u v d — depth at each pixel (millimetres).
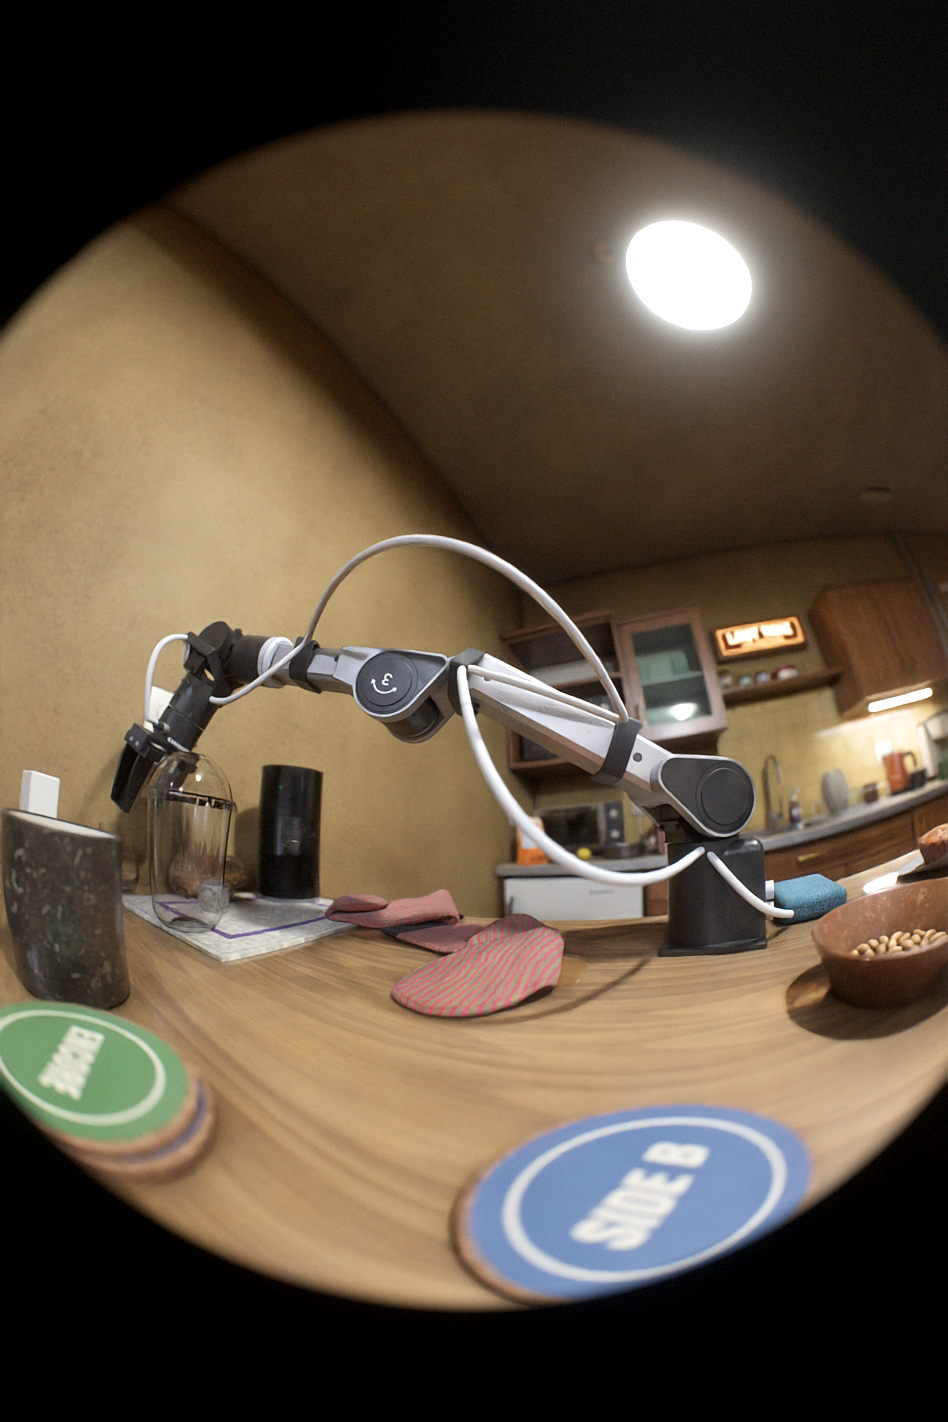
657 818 312
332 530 878
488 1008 170
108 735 359
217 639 366
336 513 897
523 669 2211
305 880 466
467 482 1639
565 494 1699
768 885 219
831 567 1552
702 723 1500
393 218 389
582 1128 61
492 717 346
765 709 1622
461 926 368
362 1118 72
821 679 1406
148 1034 64
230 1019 122
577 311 773
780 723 1562
